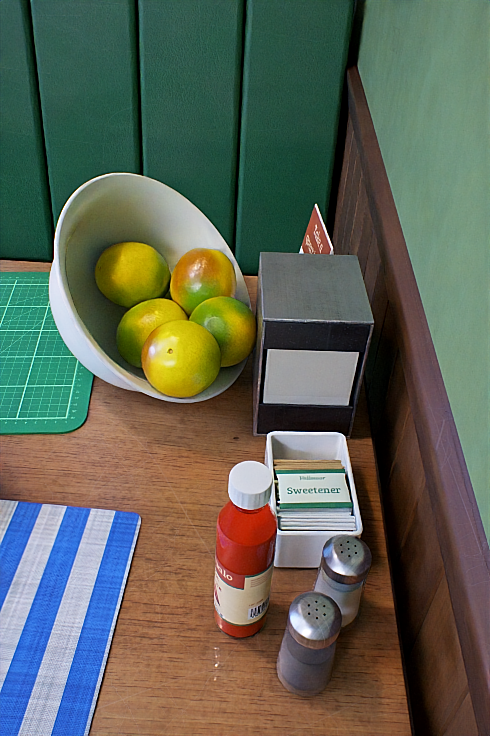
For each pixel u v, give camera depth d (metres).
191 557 0.572
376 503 0.627
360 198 1.043
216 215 1.355
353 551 0.484
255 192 1.326
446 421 0.514
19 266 0.909
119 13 1.166
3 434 0.671
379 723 0.475
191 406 0.715
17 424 0.679
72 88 1.235
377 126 0.957
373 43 1.045
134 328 0.691
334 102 1.231
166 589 0.548
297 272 0.649
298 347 0.610
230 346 0.660
